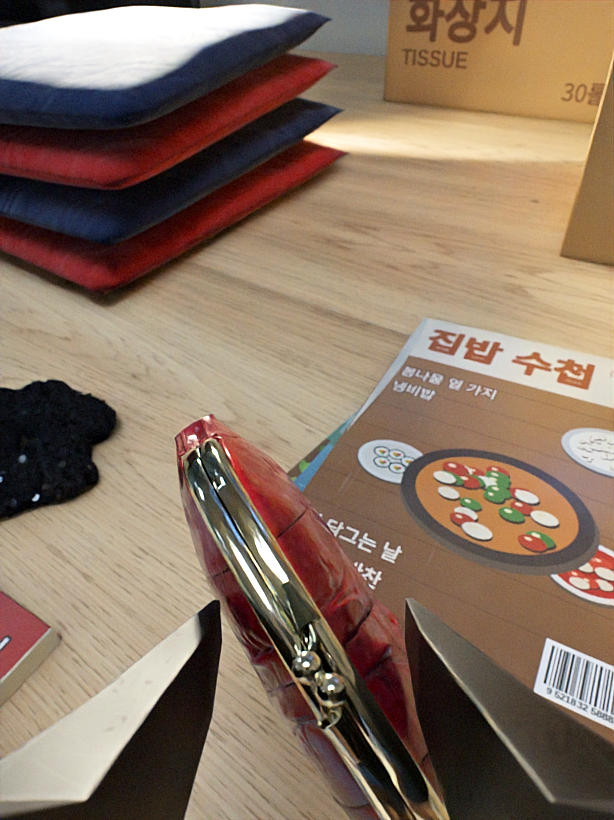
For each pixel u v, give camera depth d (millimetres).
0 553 361
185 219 632
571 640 277
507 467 361
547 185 725
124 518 375
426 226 663
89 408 422
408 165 813
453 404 409
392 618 142
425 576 308
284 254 637
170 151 542
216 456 122
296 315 542
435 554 318
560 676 265
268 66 707
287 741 269
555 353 444
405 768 95
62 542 364
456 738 87
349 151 875
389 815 95
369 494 353
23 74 530
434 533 328
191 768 97
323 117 759
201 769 262
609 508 333
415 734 105
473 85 956
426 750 105
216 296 579
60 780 66
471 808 83
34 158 540
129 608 326
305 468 389
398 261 606
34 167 537
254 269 616
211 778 259
